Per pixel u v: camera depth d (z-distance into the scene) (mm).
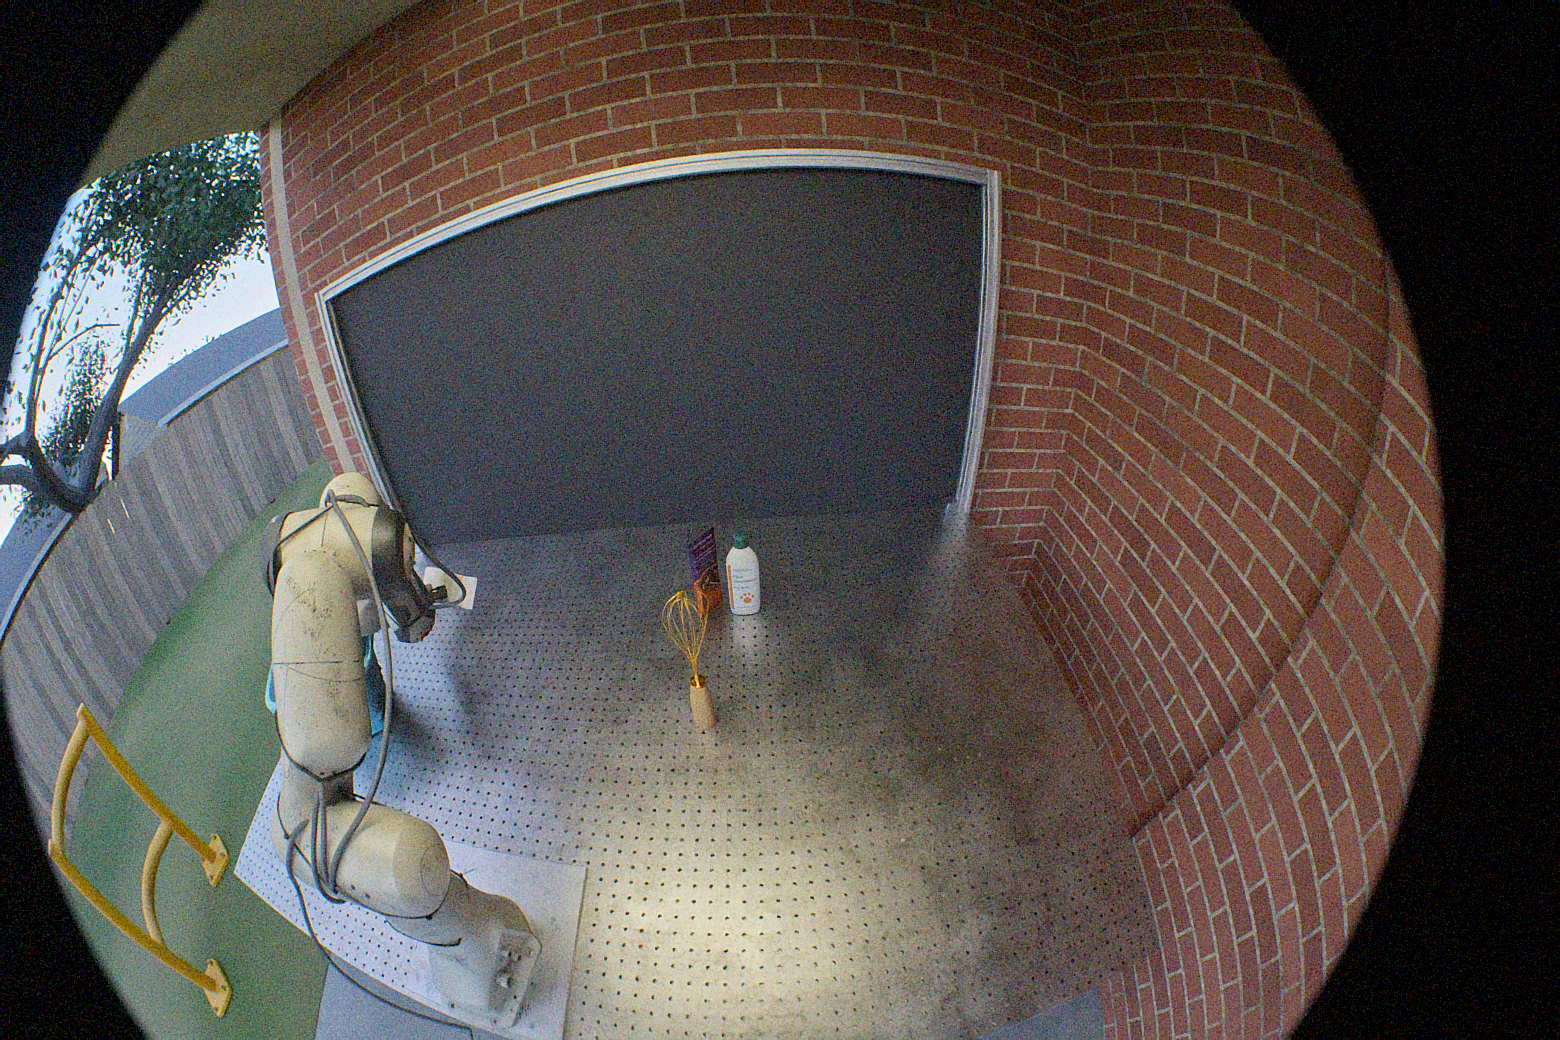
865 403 1127
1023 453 1238
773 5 590
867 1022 401
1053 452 1224
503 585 1215
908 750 733
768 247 920
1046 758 654
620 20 616
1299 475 316
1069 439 1179
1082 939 389
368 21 403
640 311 1014
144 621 2067
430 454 1232
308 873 262
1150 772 760
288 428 4665
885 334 1020
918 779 694
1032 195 797
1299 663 300
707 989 470
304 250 858
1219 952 261
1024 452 1236
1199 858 465
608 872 620
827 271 943
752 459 1233
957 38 570
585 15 596
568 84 718
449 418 1167
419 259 897
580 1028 418
